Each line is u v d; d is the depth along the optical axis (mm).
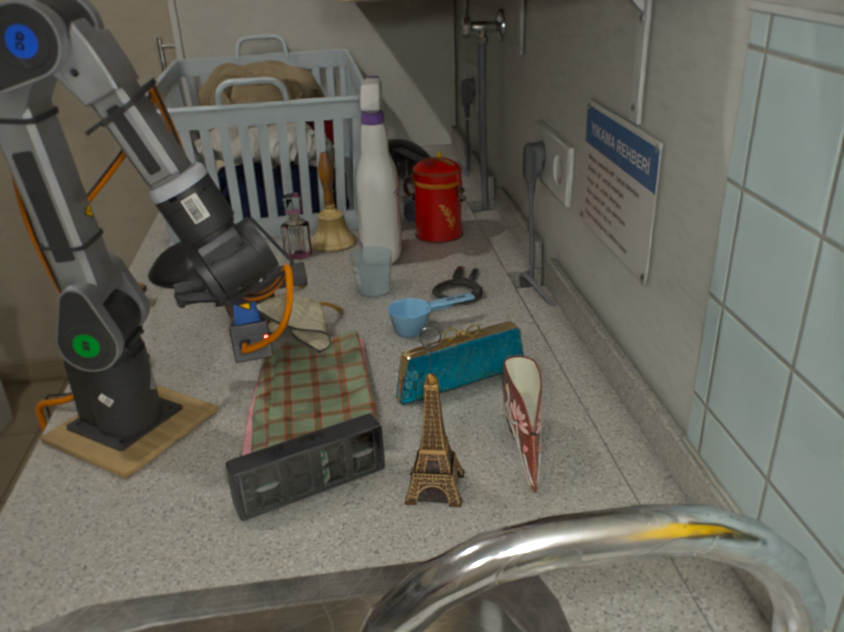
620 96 808
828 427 493
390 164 1155
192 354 978
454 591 301
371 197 1152
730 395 617
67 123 2279
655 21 707
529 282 1102
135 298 800
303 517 700
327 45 1713
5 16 597
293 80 1400
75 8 649
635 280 814
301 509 710
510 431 787
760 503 586
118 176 2372
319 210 1391
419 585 304
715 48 604
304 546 667
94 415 805
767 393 562
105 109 654
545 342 971
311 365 917
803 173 494
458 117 1814
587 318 939
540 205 1163
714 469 657
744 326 585
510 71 1270
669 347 744
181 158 698
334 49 1719
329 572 640
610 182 847
